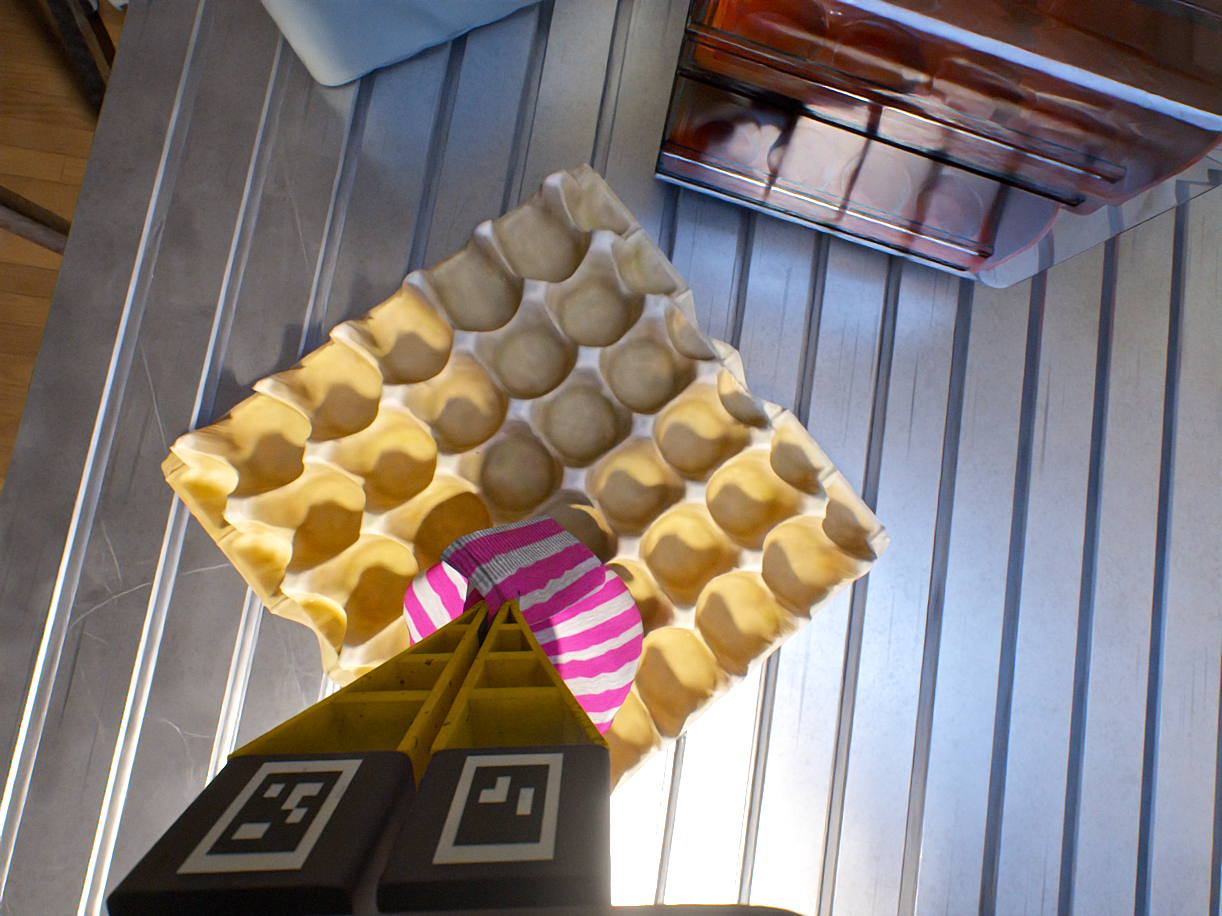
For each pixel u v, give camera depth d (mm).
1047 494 296
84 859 245
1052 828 281
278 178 277
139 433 262
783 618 251
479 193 285
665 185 293
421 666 116
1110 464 300
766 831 270
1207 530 302
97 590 254
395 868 67
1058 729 286
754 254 294
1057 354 303
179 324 267
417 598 224
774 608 258
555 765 83
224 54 280
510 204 298
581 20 297
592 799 77
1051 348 303
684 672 270
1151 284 312
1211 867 292
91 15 1091
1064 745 285
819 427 289
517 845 69
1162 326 310
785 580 276
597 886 67
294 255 274
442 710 103
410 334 273
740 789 270
